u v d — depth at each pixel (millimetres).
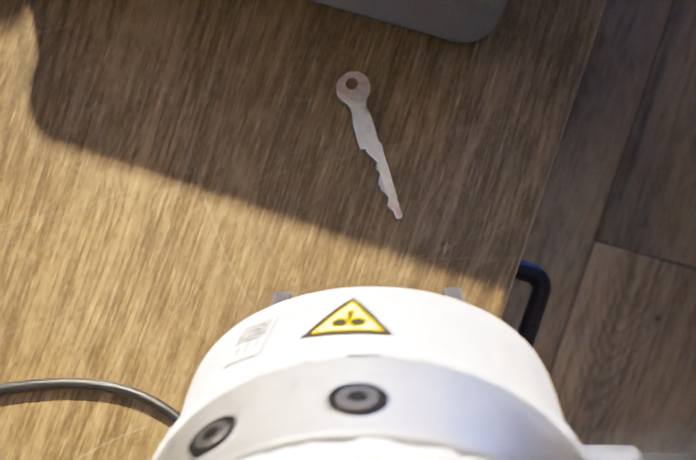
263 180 344
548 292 435
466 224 332
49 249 355
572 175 1103
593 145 1101
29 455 352
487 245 330
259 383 130
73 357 351
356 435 113
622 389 1082
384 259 336
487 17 313
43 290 355
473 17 311
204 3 351
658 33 1096
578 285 1095
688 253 1078
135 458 346
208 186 347
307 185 341
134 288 349
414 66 338
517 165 330
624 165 1094
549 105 330
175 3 353
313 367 128
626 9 1103
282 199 342
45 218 356
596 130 1101
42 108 358
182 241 347
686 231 1080
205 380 172
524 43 332
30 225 357
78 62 357
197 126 349
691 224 1079
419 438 112
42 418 352
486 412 120
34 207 357
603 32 1106
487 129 332
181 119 350
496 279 329
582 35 329
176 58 351
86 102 356
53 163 357
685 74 1089
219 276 345
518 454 115
